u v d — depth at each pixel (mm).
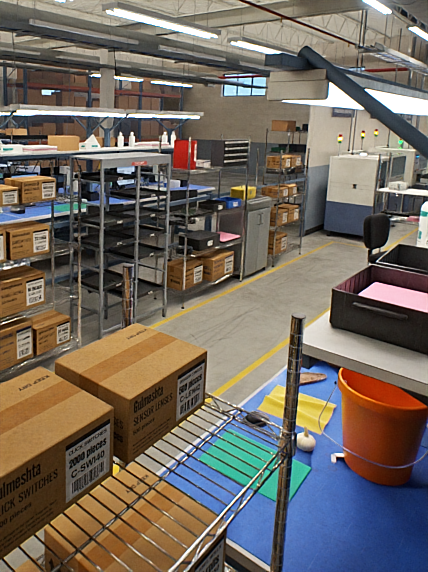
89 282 4306
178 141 4957
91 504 1060
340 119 8900
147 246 4806
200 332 4465
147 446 883
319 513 1290
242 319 4779
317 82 1064
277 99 1133
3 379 3594
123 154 4405
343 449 1491
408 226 9344
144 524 1010
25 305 3515
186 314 4872
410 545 1198
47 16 7518
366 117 10000
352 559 1156
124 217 4360
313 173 8285
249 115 17670
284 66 1022
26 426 745
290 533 1225
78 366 928
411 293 1176
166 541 971
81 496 767
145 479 1137
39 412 781
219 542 1003
